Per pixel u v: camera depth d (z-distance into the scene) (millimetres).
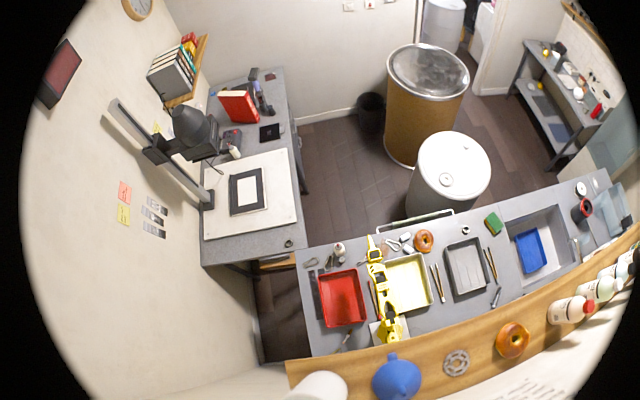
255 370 1580
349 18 1744
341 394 456
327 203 2385
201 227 1536
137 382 644
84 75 654
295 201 1536
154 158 1055
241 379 1239
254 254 1440
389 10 1706
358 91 2470
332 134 2658
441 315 1126
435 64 1723
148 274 965
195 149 1028
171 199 1292
